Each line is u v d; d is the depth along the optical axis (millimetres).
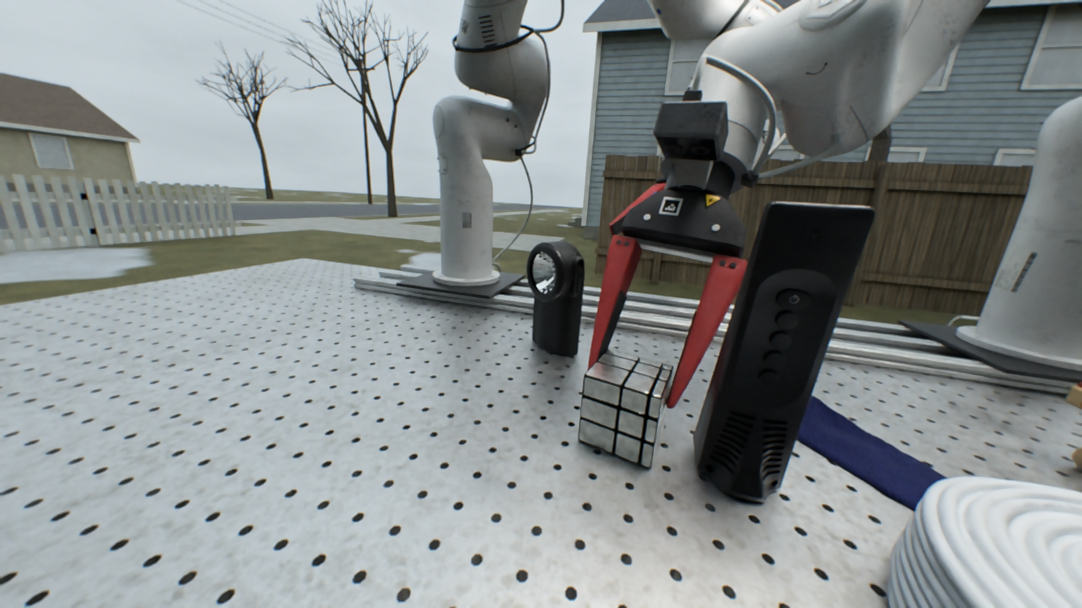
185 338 398
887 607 165
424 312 532
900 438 294
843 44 230
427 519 196
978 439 299
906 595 150
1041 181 413
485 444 257
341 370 349
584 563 177
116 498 197
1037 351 415
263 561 169
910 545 159
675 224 283
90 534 177
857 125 280
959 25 275
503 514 202
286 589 158
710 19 442
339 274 732
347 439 254
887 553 192
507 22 471
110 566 163
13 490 200
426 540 184
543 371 372
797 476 245
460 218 580
